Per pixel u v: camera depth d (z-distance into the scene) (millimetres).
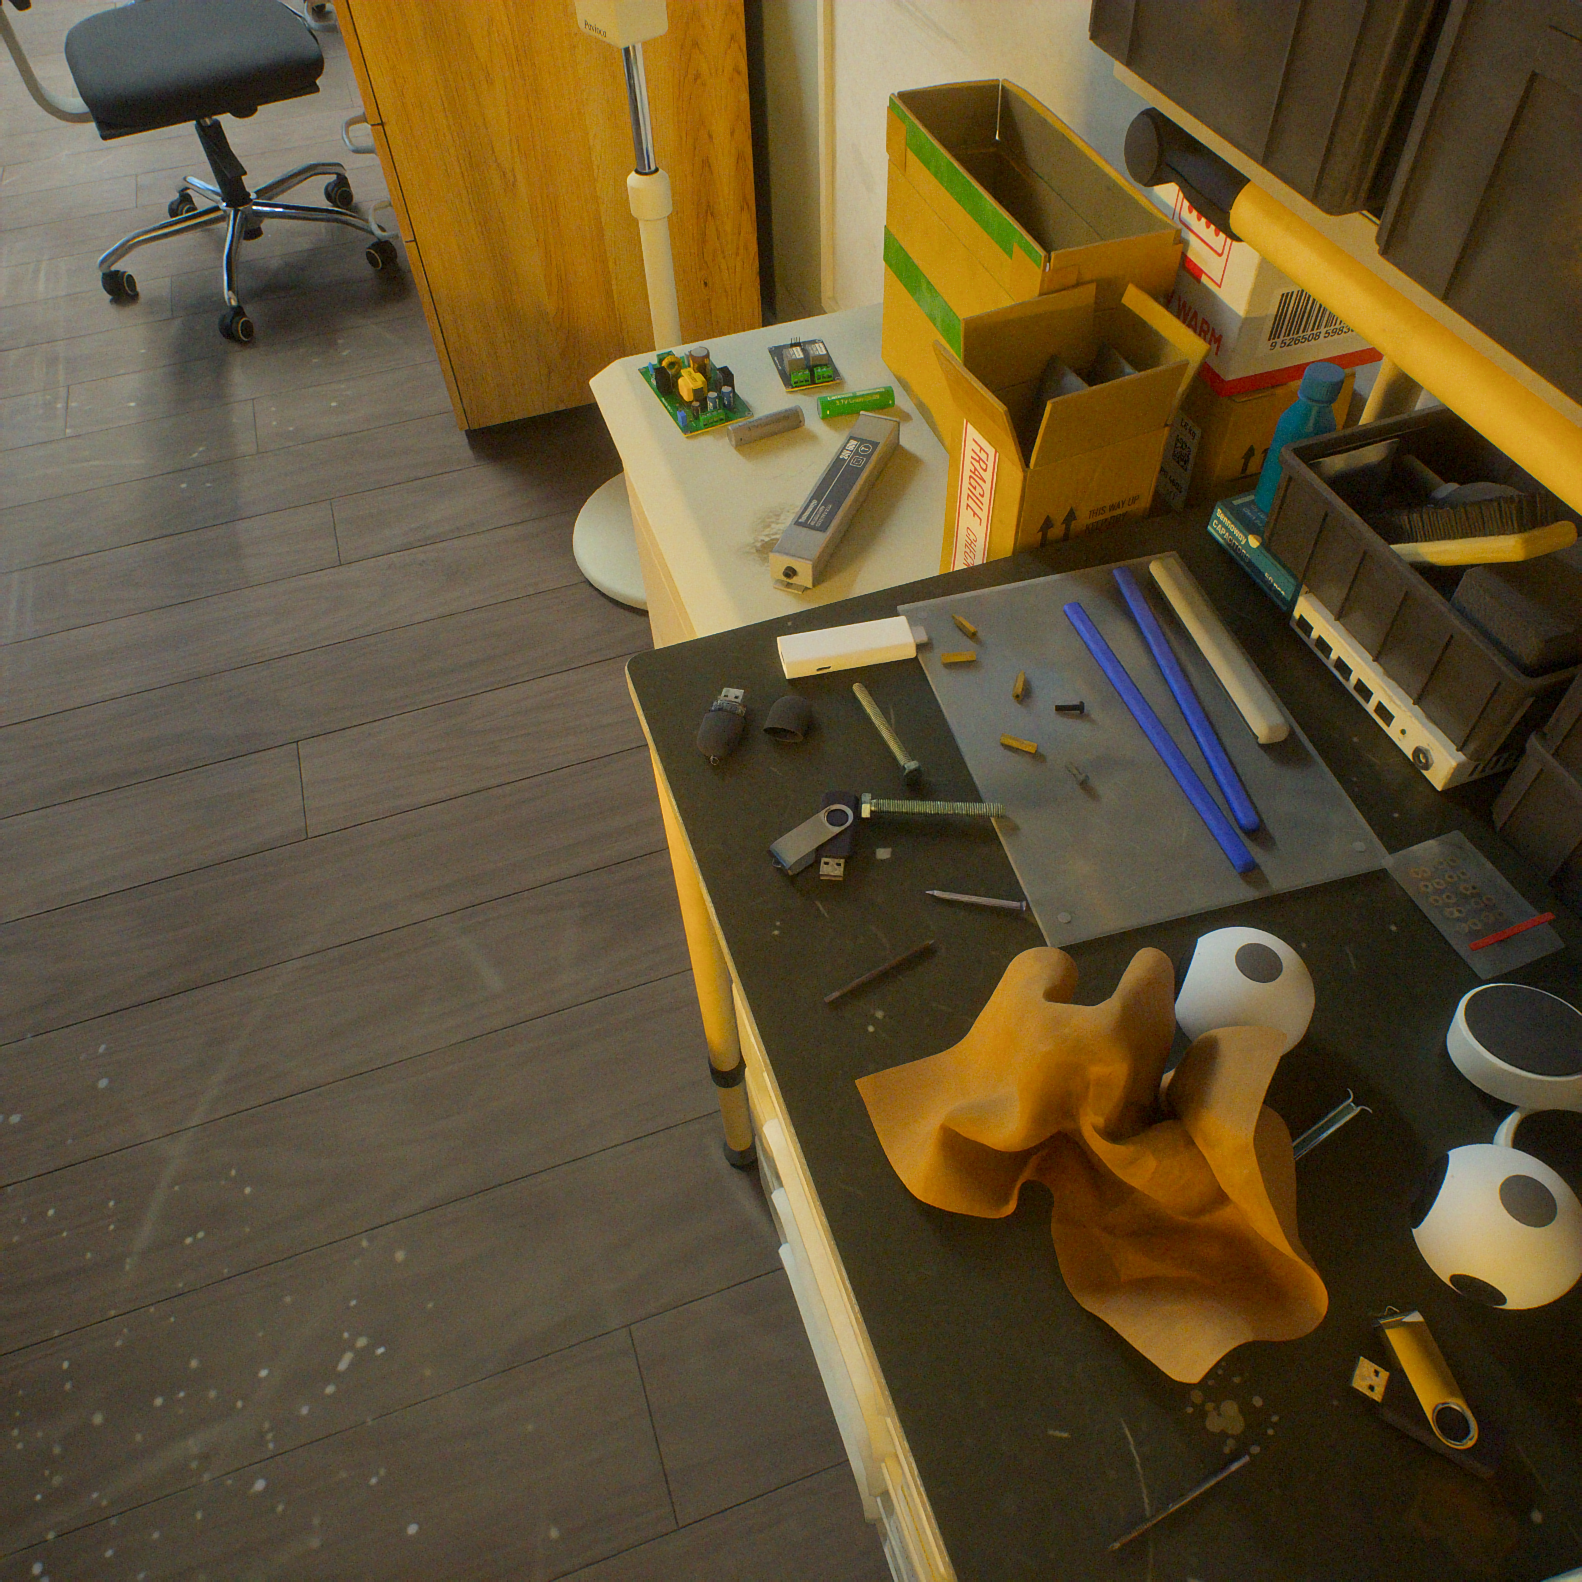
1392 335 451
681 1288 1199
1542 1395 447
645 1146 1293
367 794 1618
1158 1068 498
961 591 737
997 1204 490
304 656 1792
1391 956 566
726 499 953
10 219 2729
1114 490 769
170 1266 1228
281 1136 1314
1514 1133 510
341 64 3250
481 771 1638
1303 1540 420
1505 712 573
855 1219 496
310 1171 1287
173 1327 1190
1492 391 417
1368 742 650
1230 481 832
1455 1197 447
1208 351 714
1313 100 430
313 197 2751
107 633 1838
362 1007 1412
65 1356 1176
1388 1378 444
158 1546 1072
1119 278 769
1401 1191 496
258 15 2271
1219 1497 429
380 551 1941
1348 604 658
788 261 2029
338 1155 1298
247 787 1633
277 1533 1076
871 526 927
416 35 1631
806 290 1979
